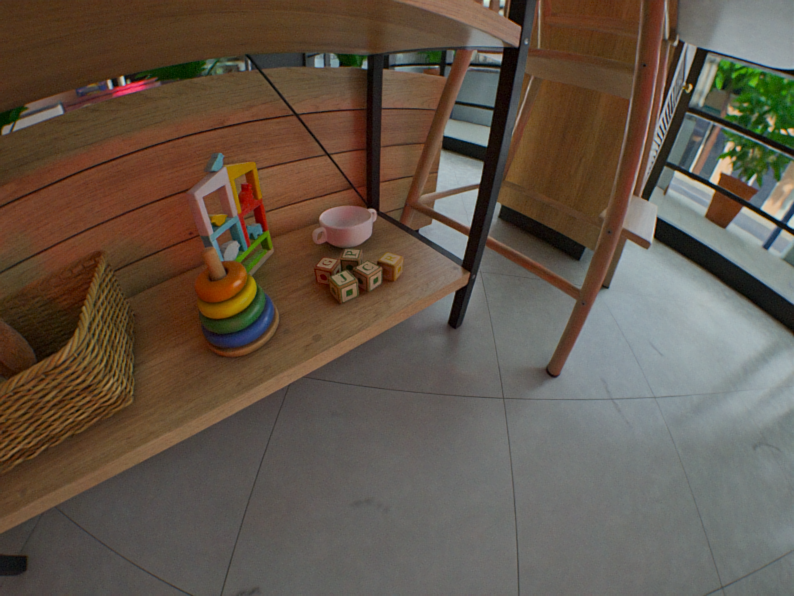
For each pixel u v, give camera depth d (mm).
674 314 672
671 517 267
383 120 556
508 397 469
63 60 94
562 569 246
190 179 378
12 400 120
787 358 510
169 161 336
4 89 83
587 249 864
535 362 530
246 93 353
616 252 665
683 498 285
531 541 283
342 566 260
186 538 247
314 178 543
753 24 139
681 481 309
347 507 323
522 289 712
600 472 350
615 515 292
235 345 306
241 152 412
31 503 122
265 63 2713
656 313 670
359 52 383
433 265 491
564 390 478
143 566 199
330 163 545
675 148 2229
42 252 243
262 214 439
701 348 559
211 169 300
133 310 343
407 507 328
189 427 248
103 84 1429
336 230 468
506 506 326
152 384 270
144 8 80
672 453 353
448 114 483
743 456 310
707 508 259
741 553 184
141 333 328
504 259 820
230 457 354
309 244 528
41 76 99
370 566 263
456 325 582
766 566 153
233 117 365
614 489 325
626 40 406
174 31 131
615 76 283
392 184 692
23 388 125
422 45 305
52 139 189
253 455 363
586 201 732
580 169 701
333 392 464
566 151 709
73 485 158
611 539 265
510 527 302
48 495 136
